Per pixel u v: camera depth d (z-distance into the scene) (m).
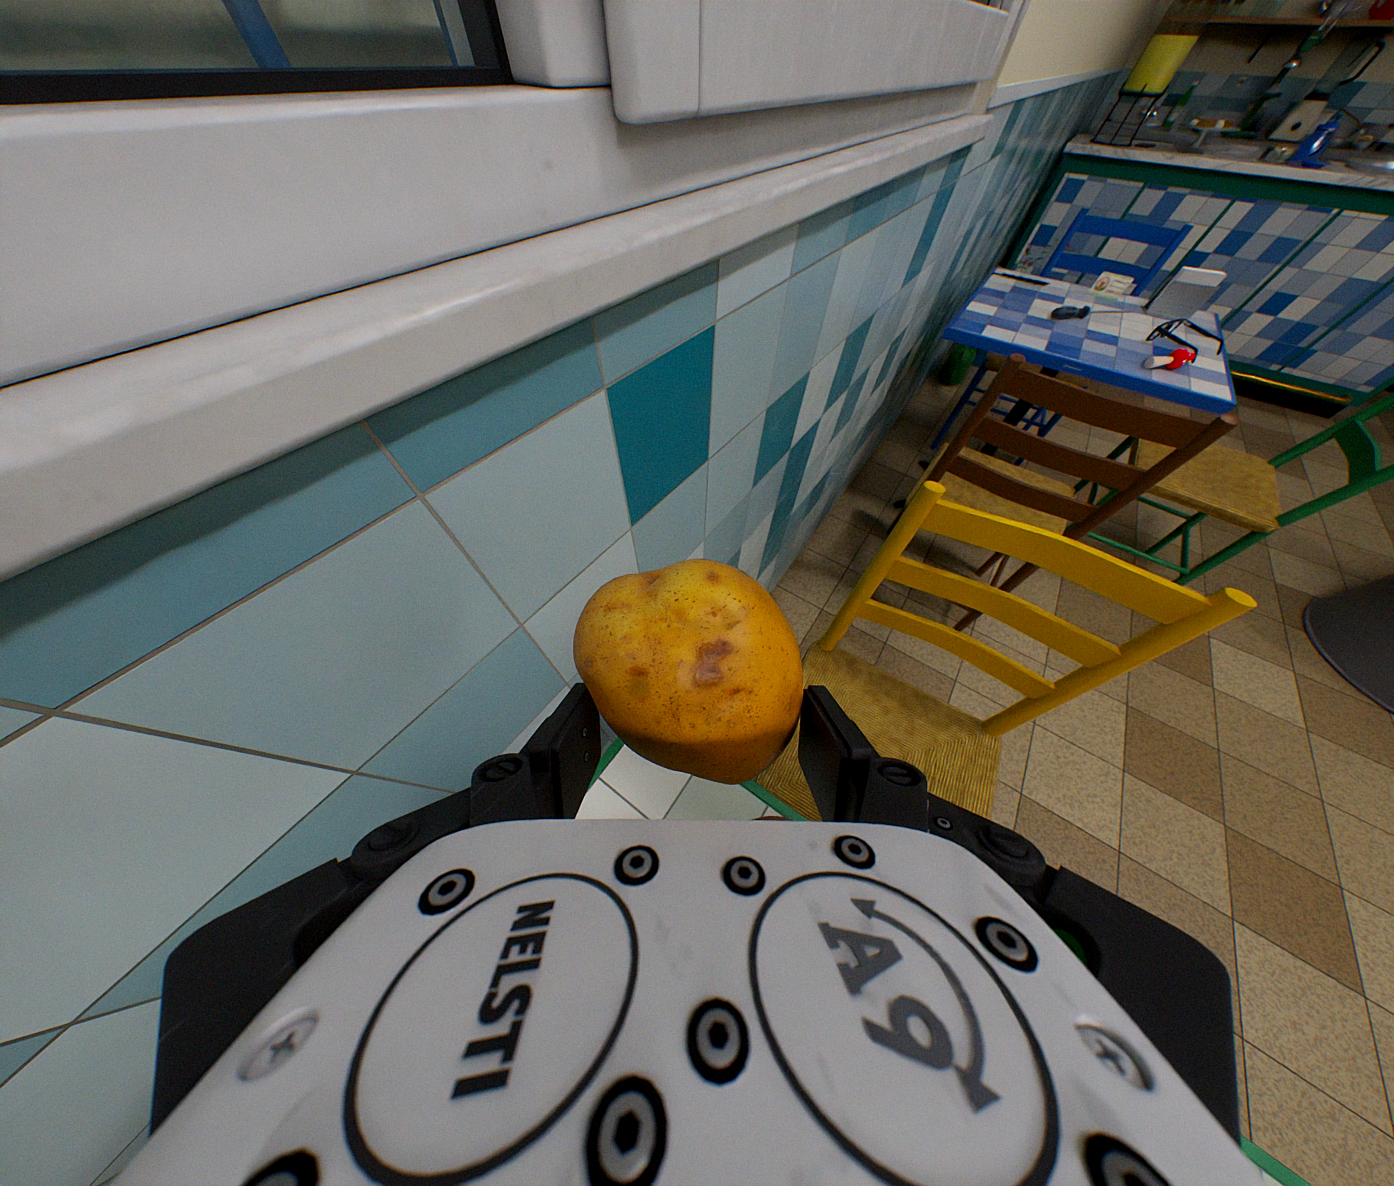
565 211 0.220
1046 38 0.782
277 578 0.175
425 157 0.164
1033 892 0.070
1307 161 1.873
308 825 0.256
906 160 0.479
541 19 0.173
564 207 0.219
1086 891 0.069
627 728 0.109
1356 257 1.905
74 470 0.111
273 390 0.135
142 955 0.209
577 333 0.238
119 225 0.118
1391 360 2.038
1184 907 0.953
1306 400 2.295
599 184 0.228
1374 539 1.719
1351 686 1.307
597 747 0.133
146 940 0.207
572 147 0.207
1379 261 1.880
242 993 0.053
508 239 0.204
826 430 0.904
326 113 0.138
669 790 0.408
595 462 0.309
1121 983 0.055
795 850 0.059
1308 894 0.975
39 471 0.106
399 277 0.176
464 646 0.291
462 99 0.165
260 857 0.238
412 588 0.232
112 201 0.115
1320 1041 0.829
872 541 1.625
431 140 0.163
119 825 0.172
